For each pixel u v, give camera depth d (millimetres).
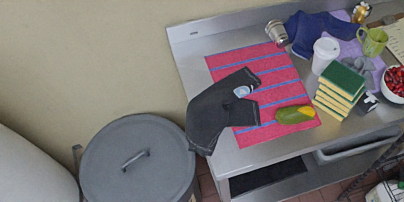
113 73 1132
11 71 980
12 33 891
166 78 1273
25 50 932
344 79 926
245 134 993
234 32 1134
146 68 1178
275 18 1155
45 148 1365
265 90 1053
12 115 1129
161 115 1492
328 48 983
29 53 941
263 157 977
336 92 943
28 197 1011
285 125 1015
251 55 1098
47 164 1131
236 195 1664
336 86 922
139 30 1000
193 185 1408
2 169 895
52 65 993
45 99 1109
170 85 1321
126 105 1331
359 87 921
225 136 990
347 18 1203
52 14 864
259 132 999
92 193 1211
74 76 1066
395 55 1154
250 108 1009
